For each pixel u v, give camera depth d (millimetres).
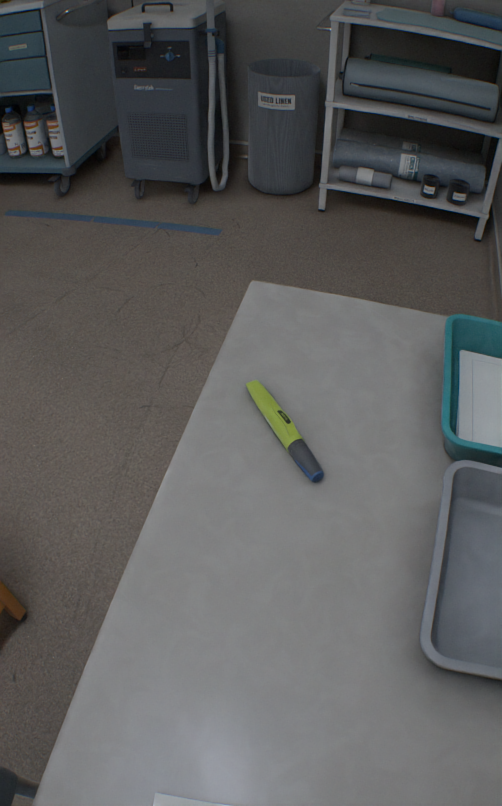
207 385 612
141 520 1353
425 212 2234
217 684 420
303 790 368
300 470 544
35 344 1737
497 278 1902
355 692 414
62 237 2120
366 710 405
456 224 2184
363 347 648
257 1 1932
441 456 553
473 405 581
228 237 2091
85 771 374
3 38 1745
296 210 2218
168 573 479
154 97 1897
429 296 1879
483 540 492
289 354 641
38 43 1751
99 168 2497
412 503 520
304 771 377
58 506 1374
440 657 386
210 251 2033
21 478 1425
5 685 1093
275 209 2222
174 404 1578
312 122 2073
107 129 2389
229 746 389
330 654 434
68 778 369
